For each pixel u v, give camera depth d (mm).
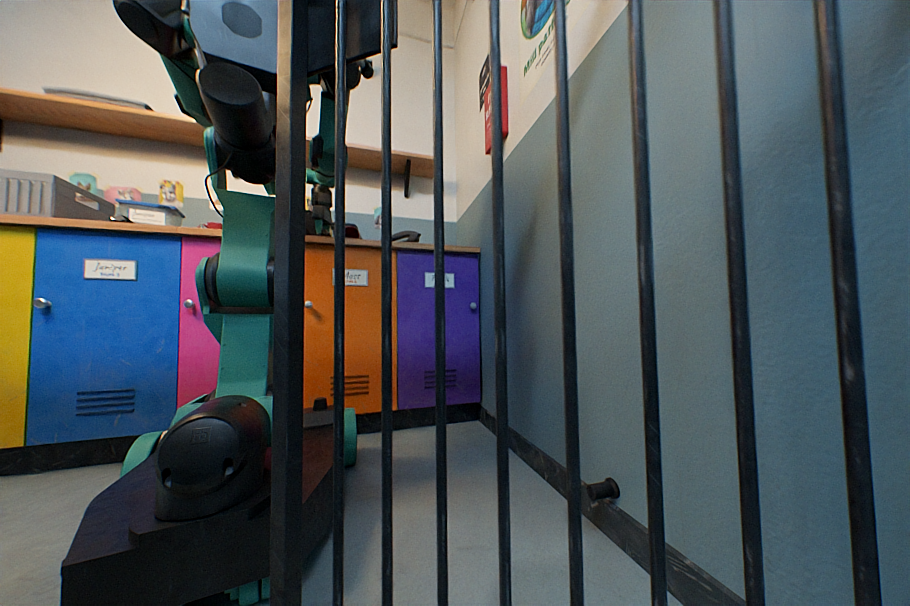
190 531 481
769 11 419
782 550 405
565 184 278
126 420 1102
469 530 731
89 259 1089
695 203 515
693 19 518
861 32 339
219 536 497
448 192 2011
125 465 781
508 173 1233
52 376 1048
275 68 757
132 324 1120
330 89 972
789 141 398
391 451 328
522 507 820
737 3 455
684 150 533
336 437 344
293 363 369
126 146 1509
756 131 433
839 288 220
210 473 491
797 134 391
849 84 348
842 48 353
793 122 395
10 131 1384
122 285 1116
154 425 1125
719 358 479
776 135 411
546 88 961
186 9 740
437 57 324
